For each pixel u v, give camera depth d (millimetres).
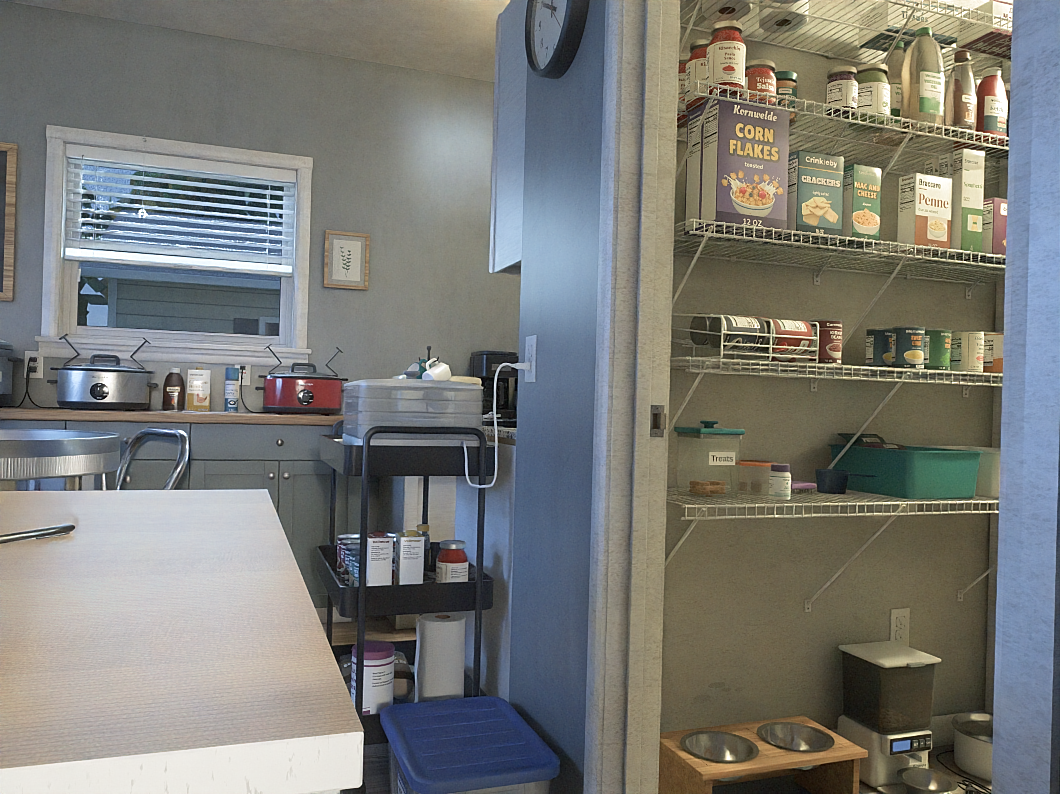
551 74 1919
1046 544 747
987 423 2562
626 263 1631
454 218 4203
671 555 1945
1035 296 760
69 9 3594
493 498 2336
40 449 2339
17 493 1379
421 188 4145
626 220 1630
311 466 3545
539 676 1960
